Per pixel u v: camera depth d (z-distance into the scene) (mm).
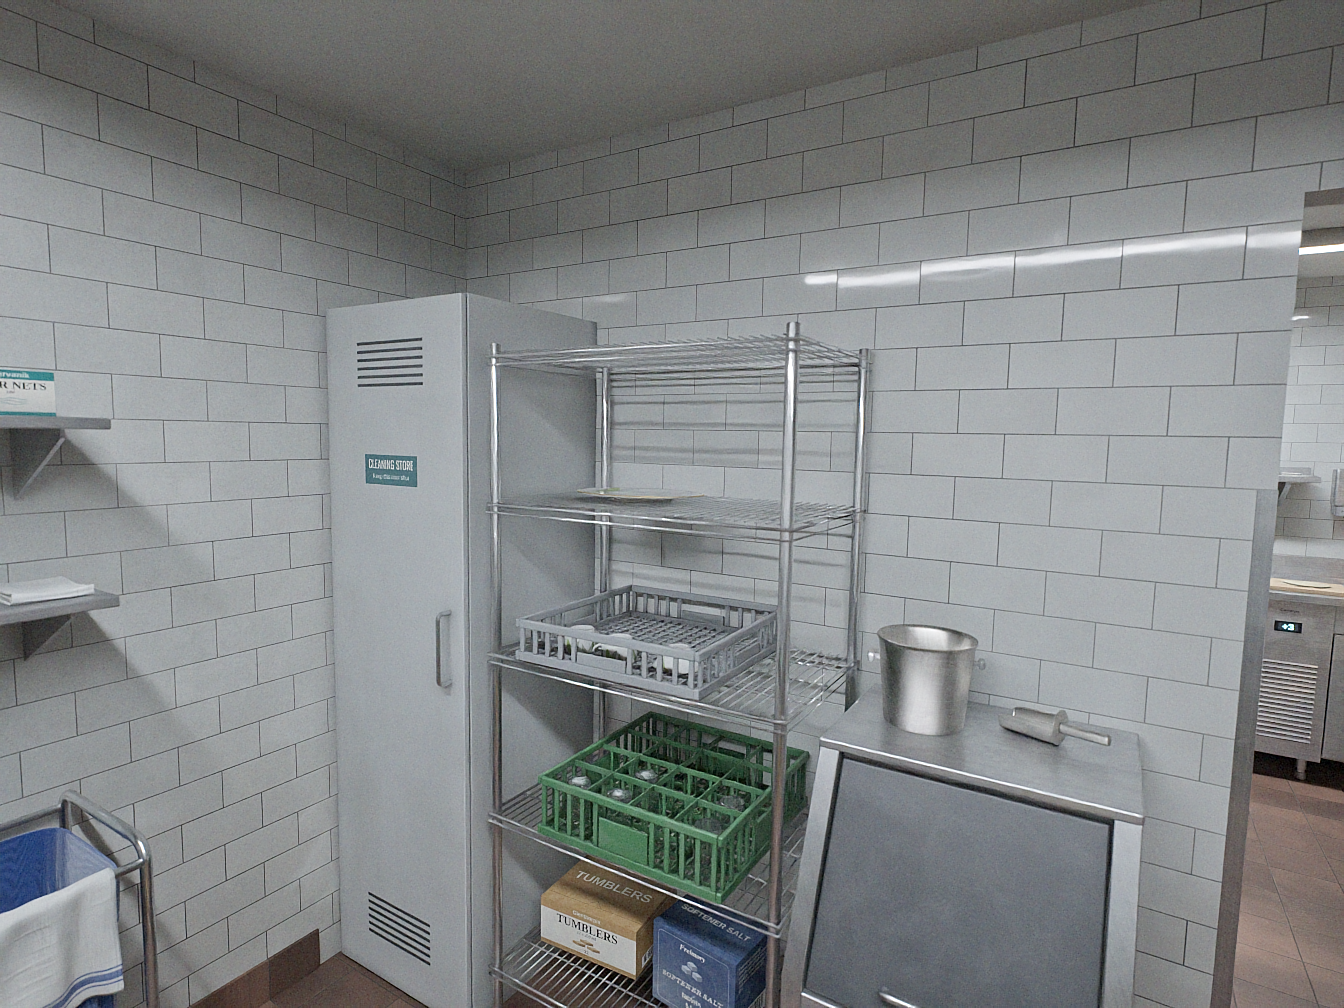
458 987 1920
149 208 1667
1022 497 1621
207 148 1763
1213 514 1442
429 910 1962
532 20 1533
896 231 1724
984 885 1279
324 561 2094
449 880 1910
